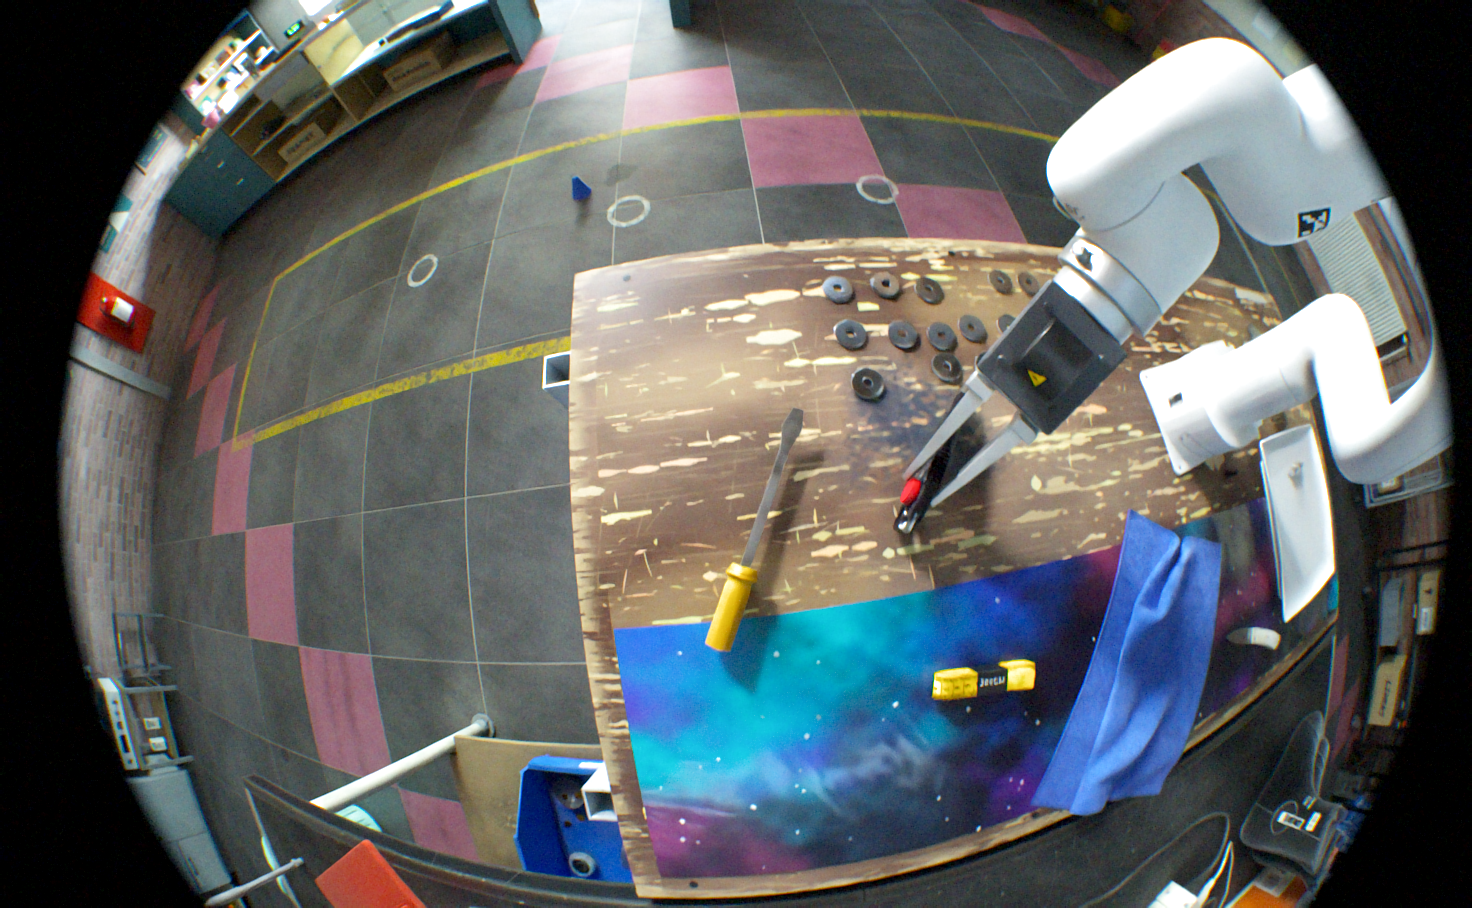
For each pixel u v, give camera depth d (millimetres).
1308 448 362
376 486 1191
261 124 1124
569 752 881
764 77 1530
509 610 1120
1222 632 335
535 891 309
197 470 1227
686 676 347
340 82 1174
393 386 1257
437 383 1254
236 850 759
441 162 1493
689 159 1411
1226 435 304
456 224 1392
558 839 810
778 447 382
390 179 1502
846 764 330
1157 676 330
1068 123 1526
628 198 1375
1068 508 369
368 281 1363
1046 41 1774
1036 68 1649
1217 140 88
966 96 1527
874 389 388
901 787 324
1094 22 2046
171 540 1148
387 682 1068
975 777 323
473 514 1171
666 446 384
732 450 382
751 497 375
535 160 1446
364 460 1209
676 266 419
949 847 310
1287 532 340
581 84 1563
